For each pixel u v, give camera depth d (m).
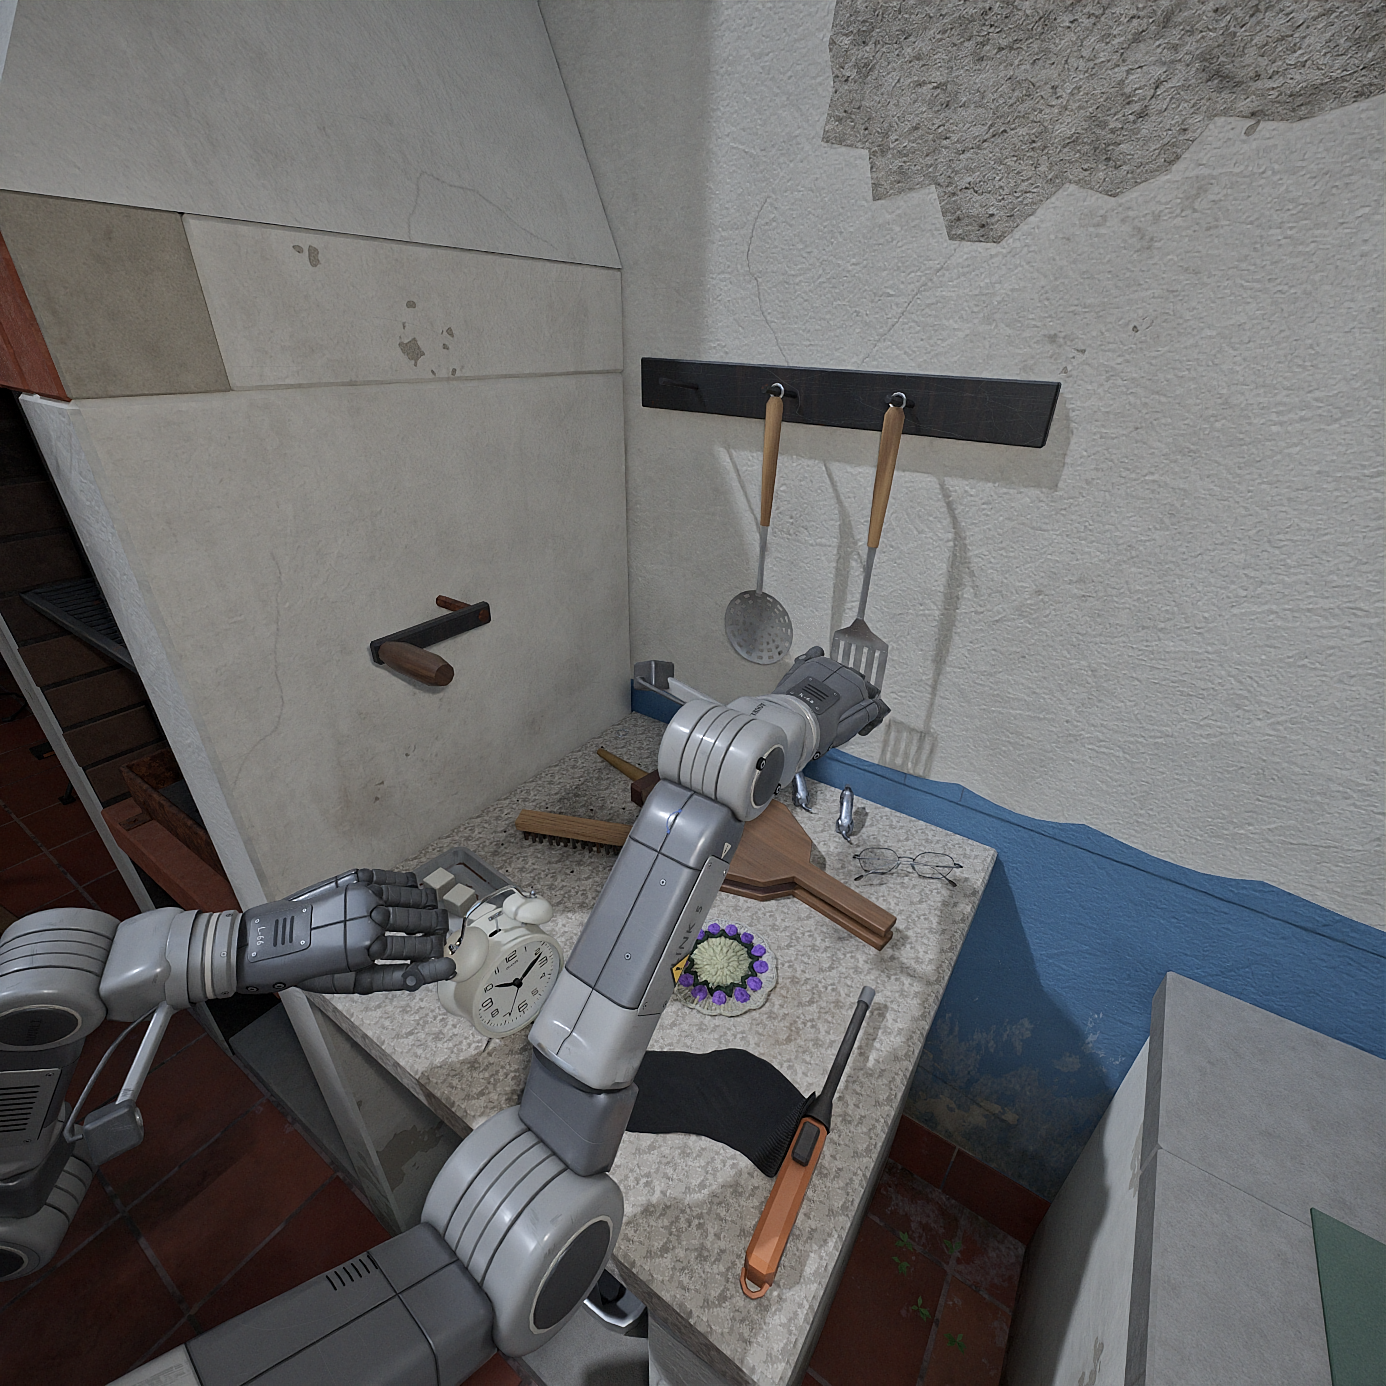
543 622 0.927
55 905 1.774
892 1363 1.031
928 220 0.657
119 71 0.465
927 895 0.808
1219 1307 0.533
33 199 0.425
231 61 0.521
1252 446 0.591
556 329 0.798
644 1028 0.395
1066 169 0.586
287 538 0.613
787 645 0.949
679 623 1.046
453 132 0.675
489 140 0.710
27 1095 0.452
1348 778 0.648
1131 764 0.754
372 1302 0.319
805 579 0.891
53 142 0.434
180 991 0.441
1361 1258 0.559
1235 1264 0.559
